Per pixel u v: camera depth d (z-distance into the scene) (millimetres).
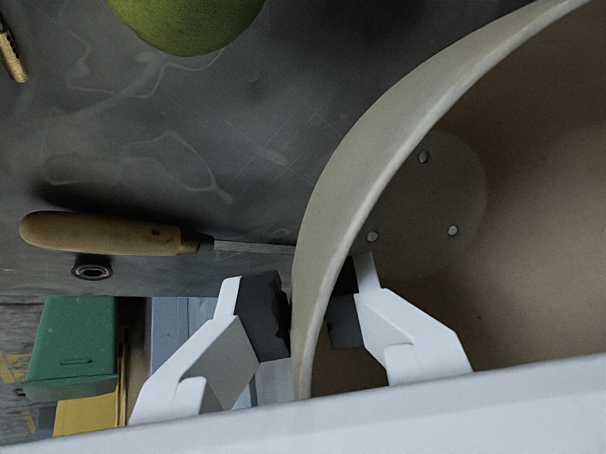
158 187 278
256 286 97
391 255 216
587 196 182
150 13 122
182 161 259
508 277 211
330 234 79
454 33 210
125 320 2916
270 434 53
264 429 55
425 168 201
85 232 269
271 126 246
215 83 211
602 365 52
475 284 217
